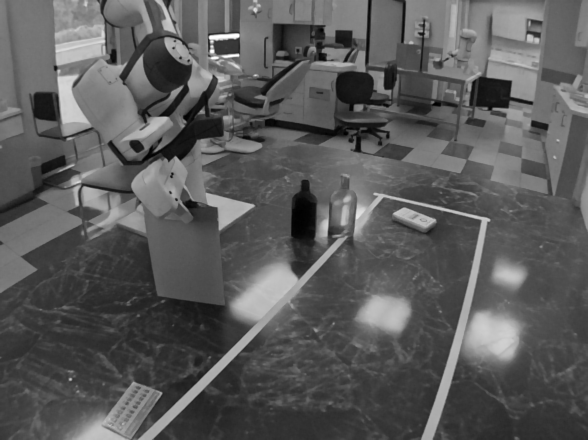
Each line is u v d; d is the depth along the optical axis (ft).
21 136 9.558
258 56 15.858
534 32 25.609
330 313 2.715
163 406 1.978
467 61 16.837
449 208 4.191
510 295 2.858
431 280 3.051
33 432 1.683
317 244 3.503
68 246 8.320
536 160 14.635
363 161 5.397
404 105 22.092
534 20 25.224
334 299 2.848
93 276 2.981
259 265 3.206
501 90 22.523
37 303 2.628
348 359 2.341
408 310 2.740
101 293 2.802
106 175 7.781
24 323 2.421
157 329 2.514
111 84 2.035
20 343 2.247
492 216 4.049
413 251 3.424
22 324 2.409
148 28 2.207
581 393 1.946
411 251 3.424
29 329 2.377
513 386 2.072
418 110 21.123
